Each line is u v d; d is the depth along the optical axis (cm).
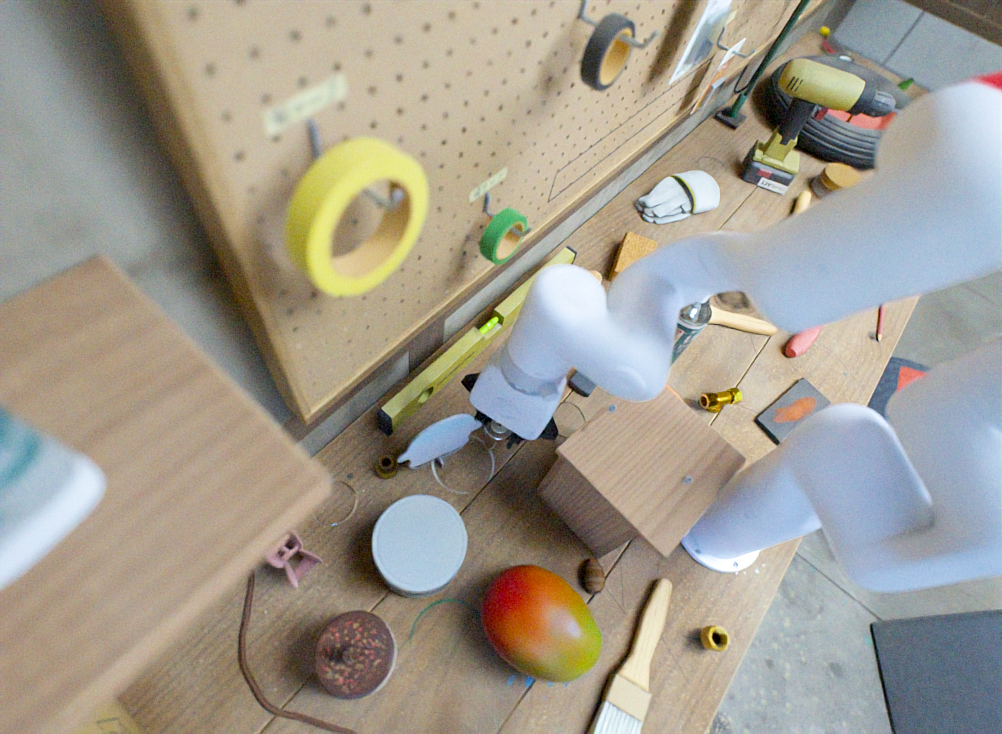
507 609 58.0
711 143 122.3
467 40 38.2
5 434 17.9
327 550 66.6
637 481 57.5
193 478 24.6
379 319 55.3
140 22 21.4
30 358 26.4
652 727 61.7
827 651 149.3
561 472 64.3
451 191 50.1
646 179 112.3
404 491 71.8
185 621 22.5
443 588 65.2
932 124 32.8
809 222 35.7
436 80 38.4
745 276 39.0
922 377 44.2
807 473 51.6
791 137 107.2
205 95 25.9
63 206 27.4
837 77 96.5
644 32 60.8
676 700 63.4
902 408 44.1
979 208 28.8
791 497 55.8
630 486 57.1
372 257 38.6
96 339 27.4
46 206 26.8
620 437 59.9
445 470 74.1
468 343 79.0
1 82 22.4
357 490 71.0
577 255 98.2
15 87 22.8
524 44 44.0
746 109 131.8
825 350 95.0
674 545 54.5
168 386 26.7
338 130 34.1
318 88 30.7
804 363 92.8
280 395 56.3
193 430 25.7
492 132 49.0
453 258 59.8
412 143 40.9
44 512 20.9
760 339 94.2
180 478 24.5
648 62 67.6
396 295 54.9
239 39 25.4
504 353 57.1
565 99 56.2
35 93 23.5
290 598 63.3
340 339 51.6
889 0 191.6
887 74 151.5
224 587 23.5
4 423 17.9
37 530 21.1
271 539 24.3
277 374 49.2
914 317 222.7
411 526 62.3
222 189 29.4
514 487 74.2
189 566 22.7
